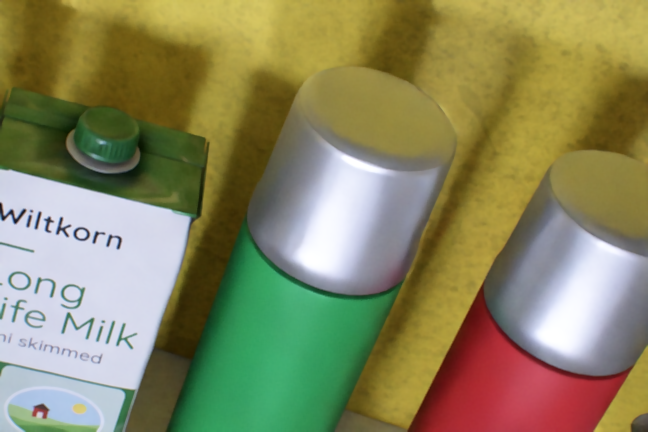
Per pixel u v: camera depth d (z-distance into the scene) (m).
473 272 0.790
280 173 0.624
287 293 0.638
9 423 0.711
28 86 0.756
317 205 0.612
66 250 0.646
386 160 0.597
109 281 0.656
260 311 0.650
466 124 0.738
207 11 0.718
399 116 0.620
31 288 0.659
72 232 0.640
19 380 0.694
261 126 0.753
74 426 0.713
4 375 0.692
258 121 0.751
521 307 0.640
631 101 0.719
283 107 0.745
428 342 0.822
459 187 0.760
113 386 0.697
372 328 0.661
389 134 0.608
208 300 0.824
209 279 0.815
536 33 0.704
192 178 0.654
